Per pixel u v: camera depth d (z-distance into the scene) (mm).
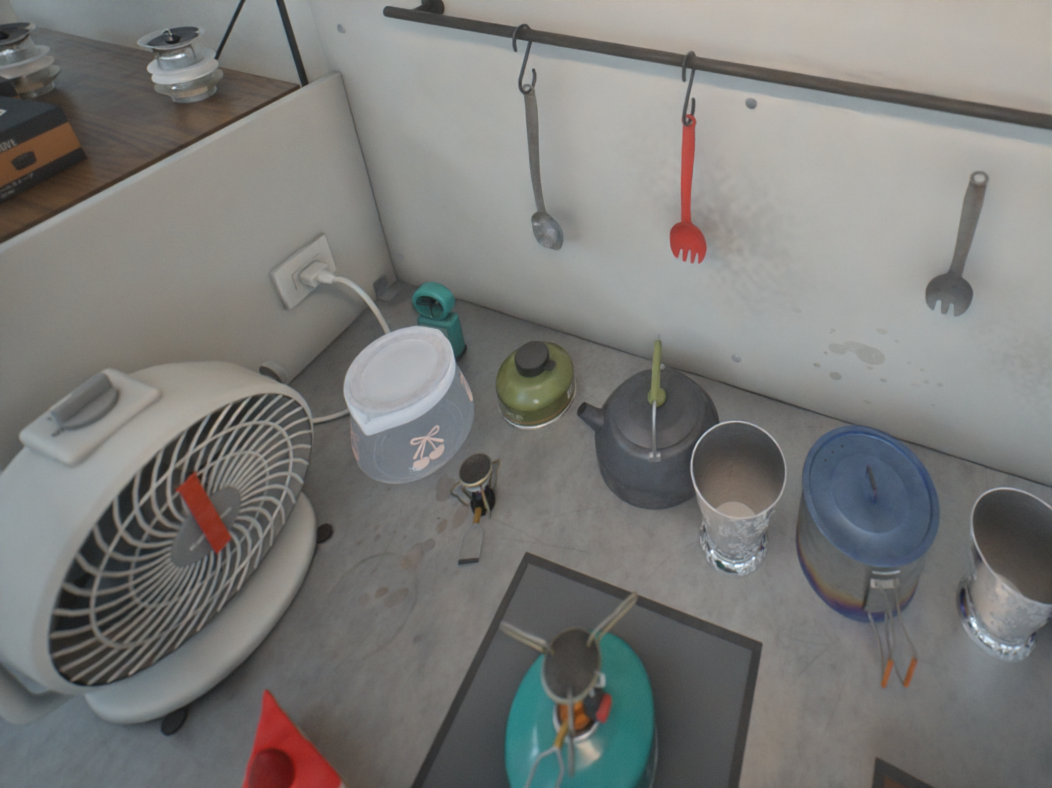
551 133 686
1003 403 638
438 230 826
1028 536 556
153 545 447
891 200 581
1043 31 475
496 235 791
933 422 681
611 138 661
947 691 518
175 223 602
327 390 751
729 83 585
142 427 453
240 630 526
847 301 649
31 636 393
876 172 574
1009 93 503
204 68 705
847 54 535
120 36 900
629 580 584
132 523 467
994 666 533
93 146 628
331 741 486
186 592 478
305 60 789
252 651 526
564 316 816
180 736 488
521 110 687
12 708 437
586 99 650
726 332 728
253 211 677
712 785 467
